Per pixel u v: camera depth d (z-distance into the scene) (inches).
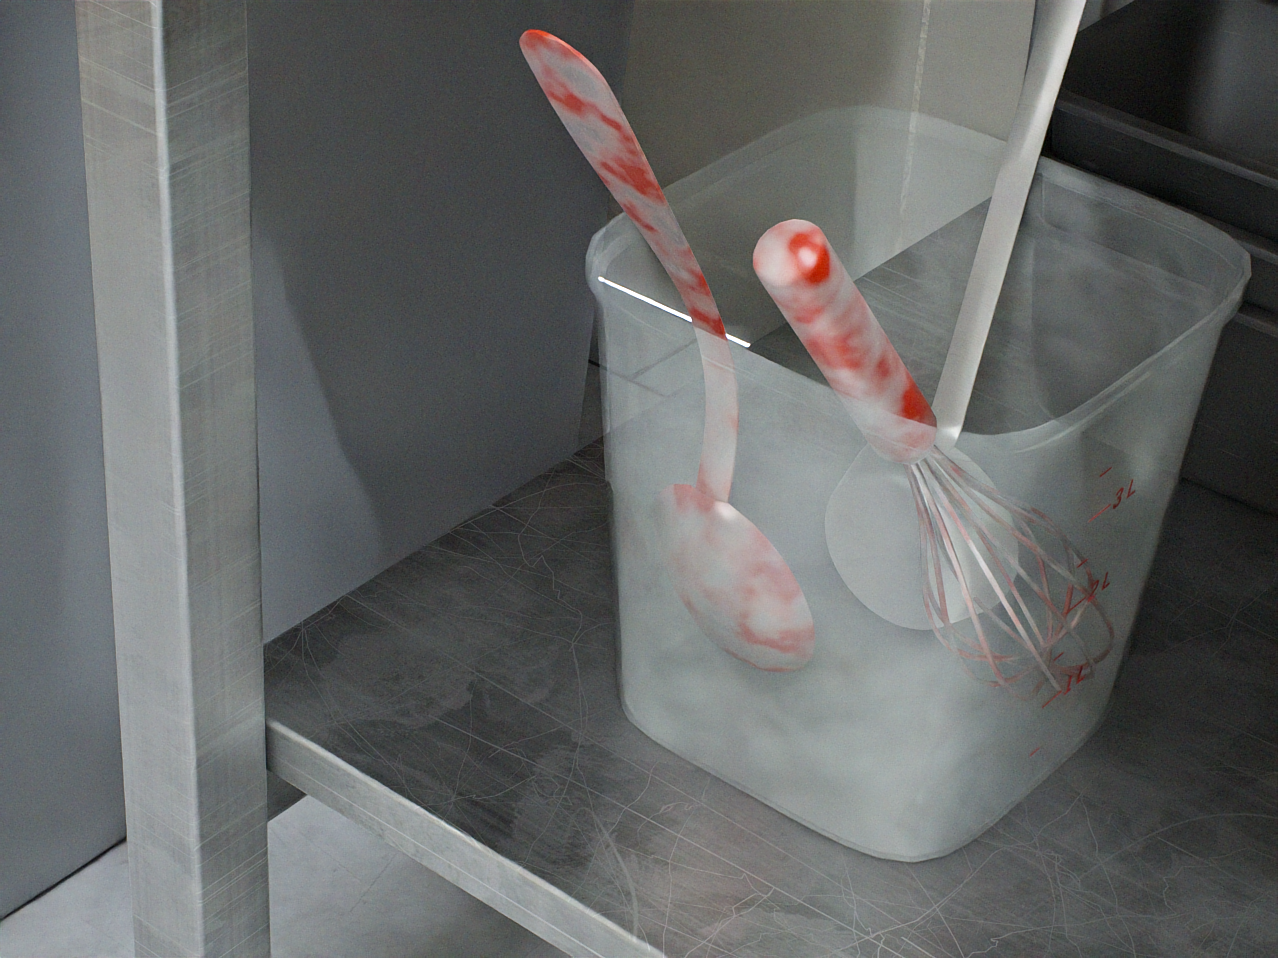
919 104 59.80
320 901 49.28
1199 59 48.29
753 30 61.88
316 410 49.09
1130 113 47.22
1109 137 44.01
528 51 31.88
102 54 33.53
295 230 46.42
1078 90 45.51
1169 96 48.17
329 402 49.29
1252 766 40.29
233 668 38.71
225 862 40.38
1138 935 37.20
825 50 60.82
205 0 33.13
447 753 39.56
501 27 48.52
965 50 58.43
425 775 39.13
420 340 50.69
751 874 37.78
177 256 34.49
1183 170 43.40
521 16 48.84
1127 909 37.61
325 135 45.97
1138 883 38.06
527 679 41.06
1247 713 41.32
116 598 38.26
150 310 35.04
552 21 49.64
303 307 47.51
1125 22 46.35
